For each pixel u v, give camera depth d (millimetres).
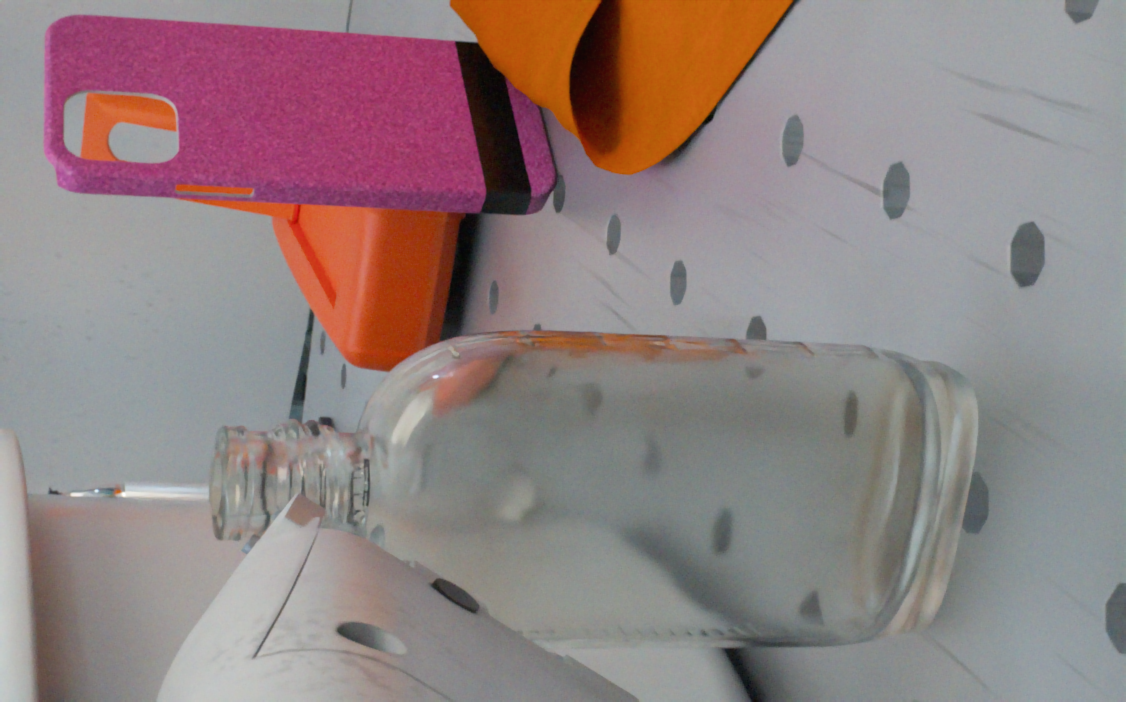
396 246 676
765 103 457
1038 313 341
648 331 522
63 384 958
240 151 575
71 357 949
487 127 609
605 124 552
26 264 920
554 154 607
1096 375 323
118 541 443
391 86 611
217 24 612
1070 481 329
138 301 940
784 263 443
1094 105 328
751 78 466
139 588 421
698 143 496
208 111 583
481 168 595
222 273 949
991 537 352
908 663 378
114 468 986
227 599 185
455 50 630
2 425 962
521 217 636
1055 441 334
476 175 592
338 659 162
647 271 525
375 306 684
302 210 787
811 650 419
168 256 940
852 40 416
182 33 605
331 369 907
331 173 578
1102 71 326
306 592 178
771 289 449
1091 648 320
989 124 360
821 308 424
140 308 942
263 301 958
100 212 931
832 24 426
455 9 635
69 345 944
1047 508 335
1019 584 342
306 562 190
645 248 528
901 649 381
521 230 636
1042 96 344
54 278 925
